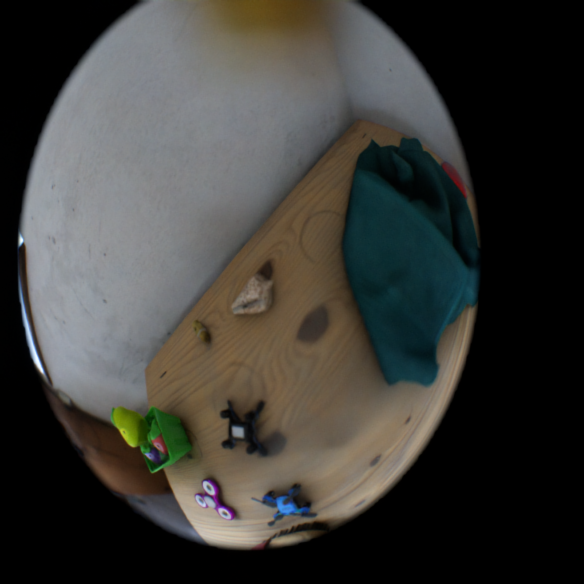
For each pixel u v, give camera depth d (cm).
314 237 18.4
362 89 17.2
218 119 16.2
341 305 13.0
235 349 17.4
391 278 8.4
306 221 20.2
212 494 6.4
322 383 10.7
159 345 28.1
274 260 20.4
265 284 16.4
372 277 9.9
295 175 26.6
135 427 9.2
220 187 21.1
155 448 9.8
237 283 22.2
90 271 14.0
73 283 11.9
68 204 8.1
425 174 5.8
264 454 9.0
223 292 22.9
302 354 13.1
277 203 27.6
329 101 21.4
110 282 17.0
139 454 33.2
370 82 13.7
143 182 15.1
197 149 17.0
